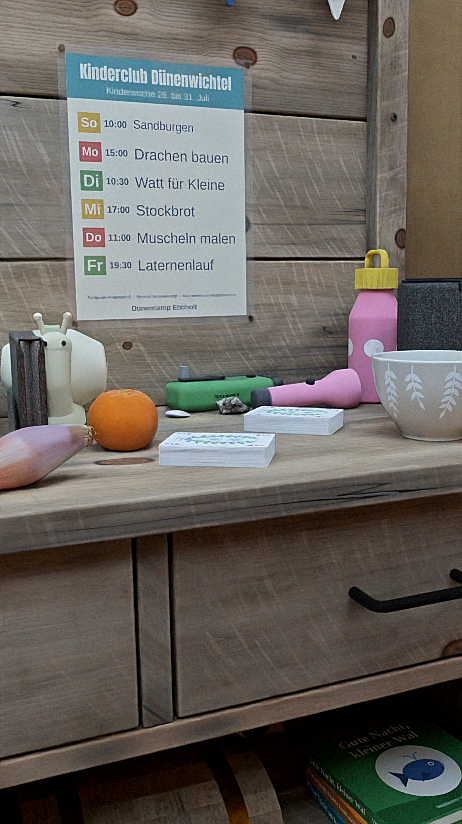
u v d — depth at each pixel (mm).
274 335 997
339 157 996
